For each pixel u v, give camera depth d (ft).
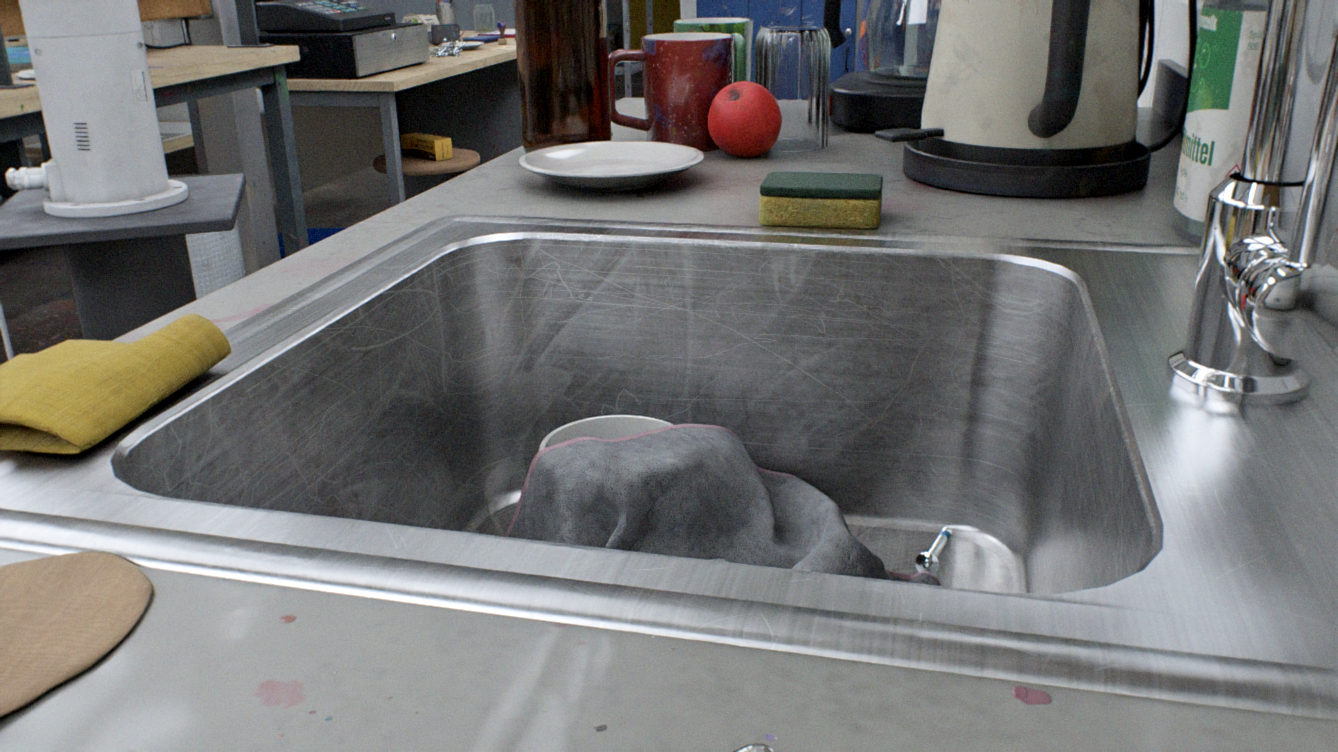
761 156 3.093
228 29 8.436
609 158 2.926
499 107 12.851
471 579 1.038
